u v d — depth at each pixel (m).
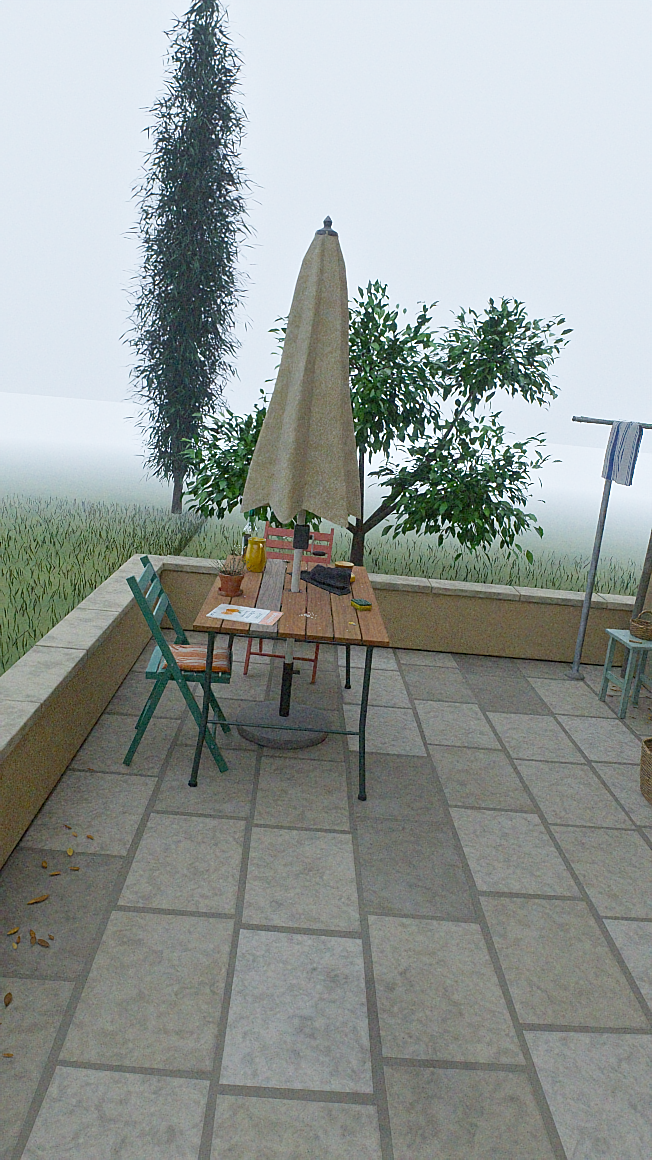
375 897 2.688
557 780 3.692
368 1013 2.166
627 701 4.521
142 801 3.160
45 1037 1.973
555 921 2.643
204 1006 2.131
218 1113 1.812
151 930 2.414
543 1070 2.019
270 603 3.536
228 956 2.335
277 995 2.200
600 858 3.056
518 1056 2.058
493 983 2.324
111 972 2.223
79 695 3.467
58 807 3.053
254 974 2.273
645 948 2.540
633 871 2.985
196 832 2.979
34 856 2.727
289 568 4.276
